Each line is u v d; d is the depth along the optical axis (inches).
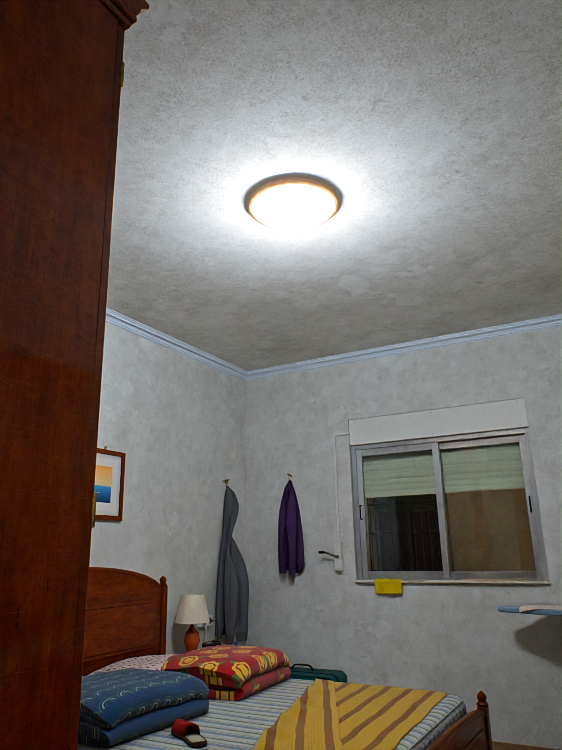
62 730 30.60
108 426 149.75
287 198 101.60
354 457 184.46
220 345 180.46
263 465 198.16
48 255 34.54
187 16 69.89
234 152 93.73
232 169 97.87
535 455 158.48
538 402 161.18
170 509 165.30
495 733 148.13
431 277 137.94
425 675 159.03
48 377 33.22
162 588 154.57
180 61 76.25
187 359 182.53
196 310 154.23
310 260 128.87
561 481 154.04
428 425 174.49
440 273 136.02
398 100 83.52
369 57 76.15
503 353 168.70
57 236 35.35
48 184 35.36
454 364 174.80
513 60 77.03
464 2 68.73
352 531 178.03
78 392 34.94
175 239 119.29
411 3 68.74
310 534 184.33
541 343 164.35
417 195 105.96
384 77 79.41
